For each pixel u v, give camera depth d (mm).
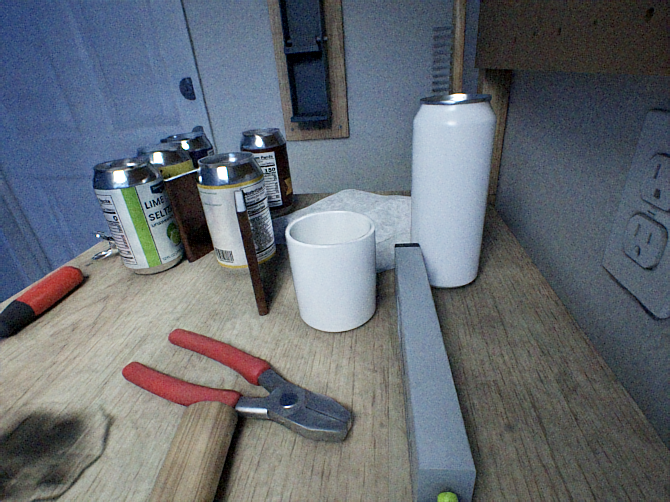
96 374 270
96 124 1176
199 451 183
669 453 188
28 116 1195
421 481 143
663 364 220
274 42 900
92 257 451
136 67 1081
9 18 1059
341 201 542
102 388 257
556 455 192
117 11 1016
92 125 1180
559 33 260
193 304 345
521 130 454
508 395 227
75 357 289
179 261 425
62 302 366
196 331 308
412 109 954
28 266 1405
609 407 215
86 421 233
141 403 243
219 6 895
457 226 300
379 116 972
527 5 315
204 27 921
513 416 214
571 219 331
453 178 282
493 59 419
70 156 1242
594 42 213
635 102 243
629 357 252
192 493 166
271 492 185
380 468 192
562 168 347
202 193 348
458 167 277
